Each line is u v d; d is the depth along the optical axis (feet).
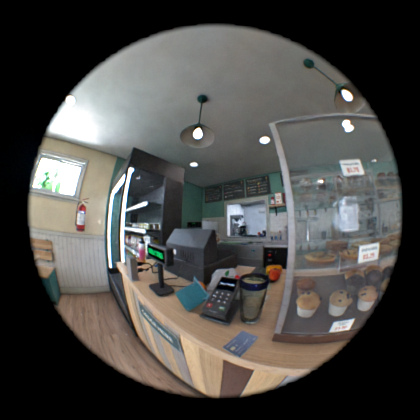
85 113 1.797
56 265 1.920
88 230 3.950
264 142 5.071
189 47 1.016
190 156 6.547
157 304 1.090
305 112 2.736
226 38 0.774
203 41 0.867
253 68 1.641
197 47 1.044
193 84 2.289
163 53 1.046
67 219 2.947
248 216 20.538
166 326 1.052
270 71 1.613
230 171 8.538
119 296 2.708
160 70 1.581
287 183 0.704
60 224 2.560
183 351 0.857
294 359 0.268
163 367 1.130
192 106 3.189
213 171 8.570
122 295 3.014
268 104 2.893
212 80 2.179
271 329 0.680
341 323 0.273
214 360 0.600
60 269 2.070
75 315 1.250
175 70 1.698
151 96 2.445
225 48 1.093
